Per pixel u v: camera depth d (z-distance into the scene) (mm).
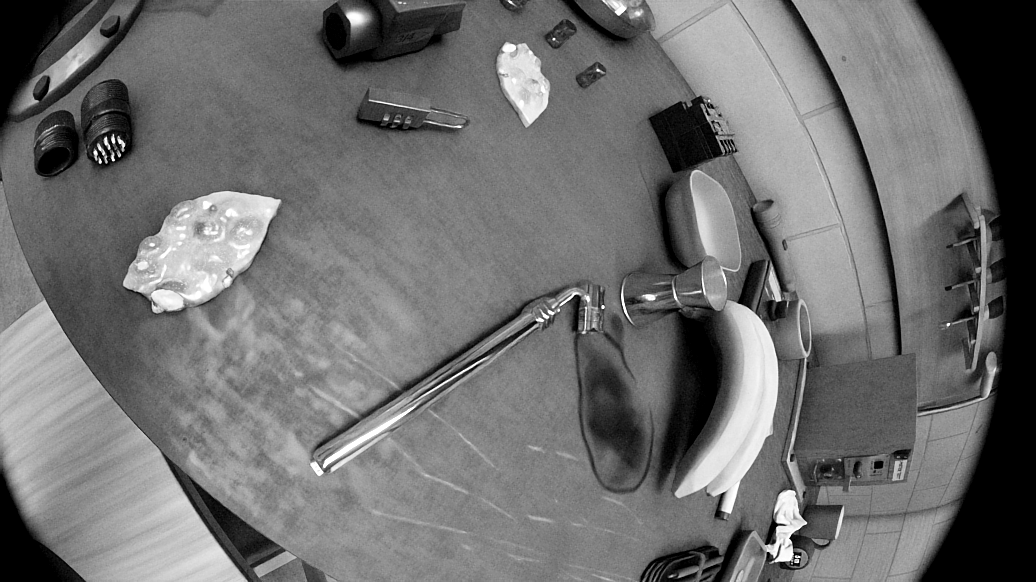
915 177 314
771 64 397
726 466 272
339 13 183
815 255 551
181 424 142
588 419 269
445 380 202
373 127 222
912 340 457
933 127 240
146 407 133
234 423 157
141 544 202
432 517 200
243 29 181
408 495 196
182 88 159
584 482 261
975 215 204
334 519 172
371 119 214
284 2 198
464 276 238
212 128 169
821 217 500
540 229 277
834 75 328
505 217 262
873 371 446
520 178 276
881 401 400
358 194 211
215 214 160
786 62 379
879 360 446
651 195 366
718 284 275
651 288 292
